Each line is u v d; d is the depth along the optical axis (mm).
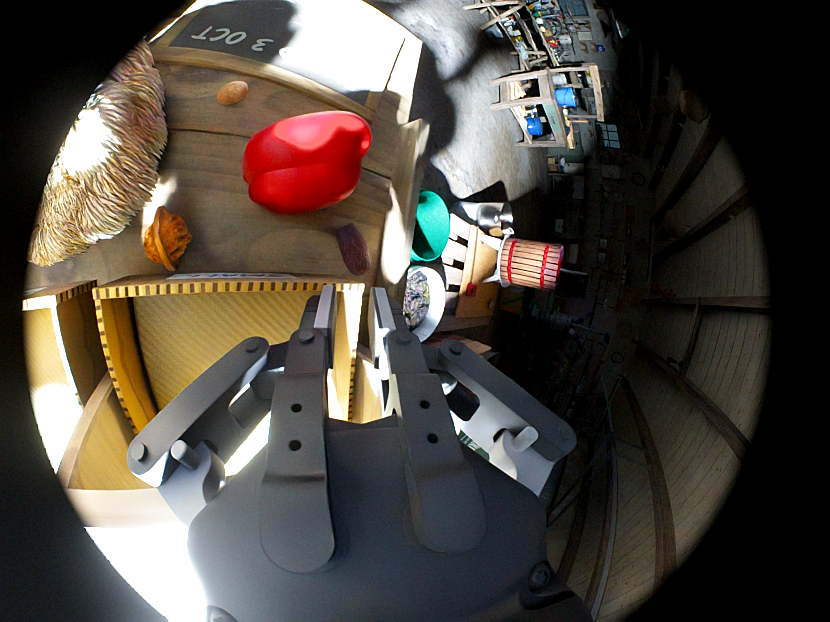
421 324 1180
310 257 182
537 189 3076
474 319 1643
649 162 1903
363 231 212
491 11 754
